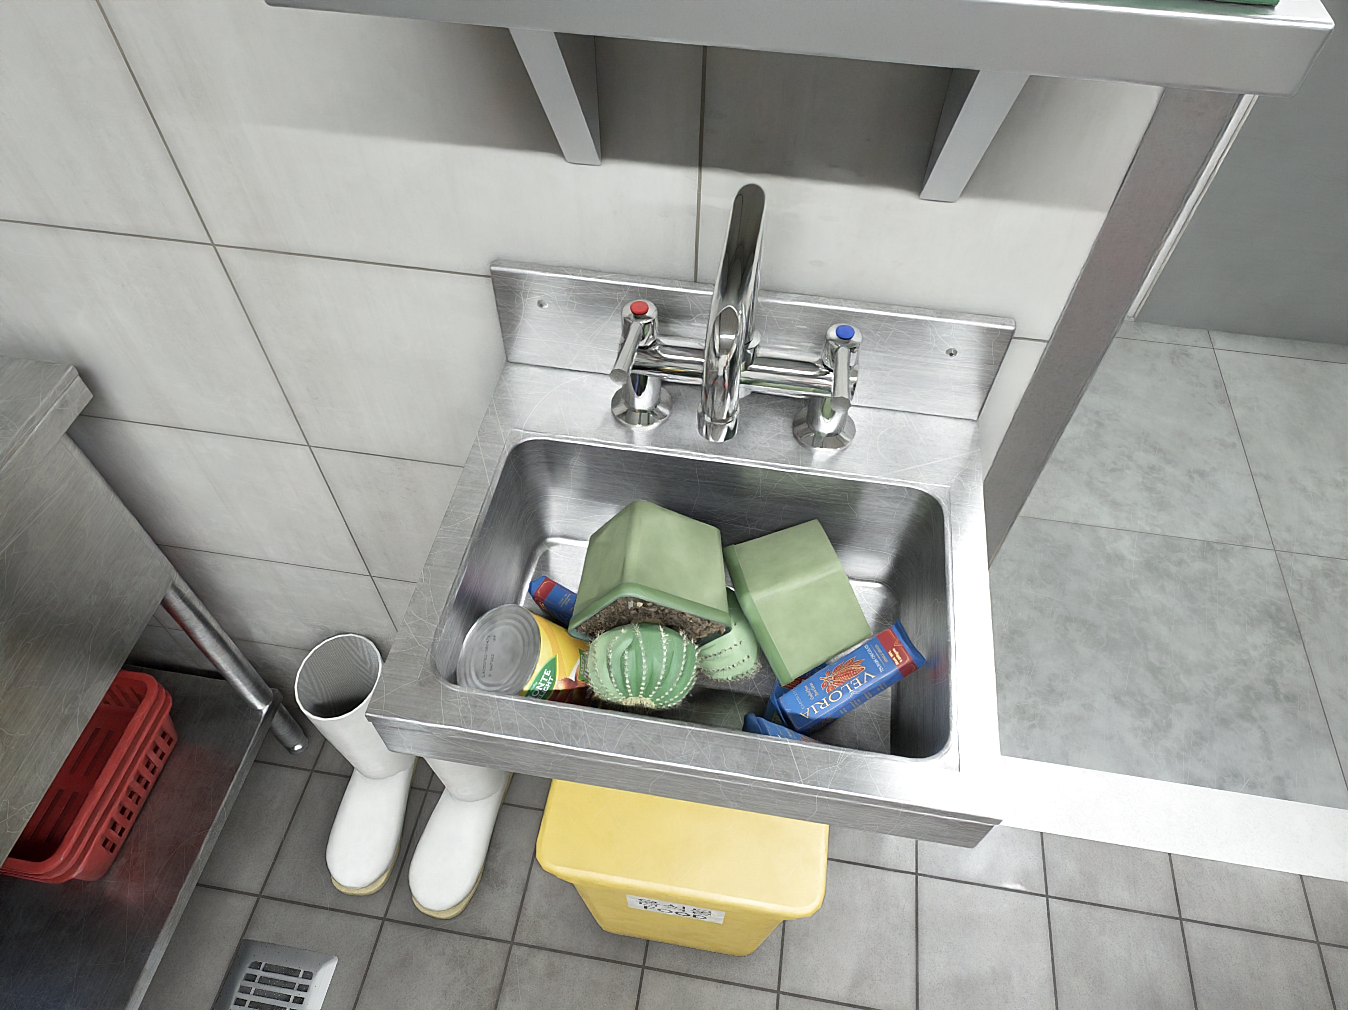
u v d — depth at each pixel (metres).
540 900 1.360
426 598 0.617
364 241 0.698
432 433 0.875
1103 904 1.366
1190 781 1.486
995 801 0.535
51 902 1.183
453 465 0.911
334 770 1.480
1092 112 0.530
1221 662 1.623
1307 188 1.866
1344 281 2.019
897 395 0.717
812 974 1.302
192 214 0.705
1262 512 1.835
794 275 0.657
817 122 0.562
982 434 0.754
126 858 1.218
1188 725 1.547
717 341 0.462
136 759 1.201
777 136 0.574
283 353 0.818
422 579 0.626
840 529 0.736
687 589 0.612
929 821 0.550
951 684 0.582
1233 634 1.659
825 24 0.363
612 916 1.209
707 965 1.308
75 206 0.718
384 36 0.564
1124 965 1.315
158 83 0.617
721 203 0.619
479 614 0.673
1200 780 1.487
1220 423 1.987
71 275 0.782
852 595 0.653
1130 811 1.453
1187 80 0.357
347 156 0.639
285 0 0.391
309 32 0.570
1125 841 1.424
